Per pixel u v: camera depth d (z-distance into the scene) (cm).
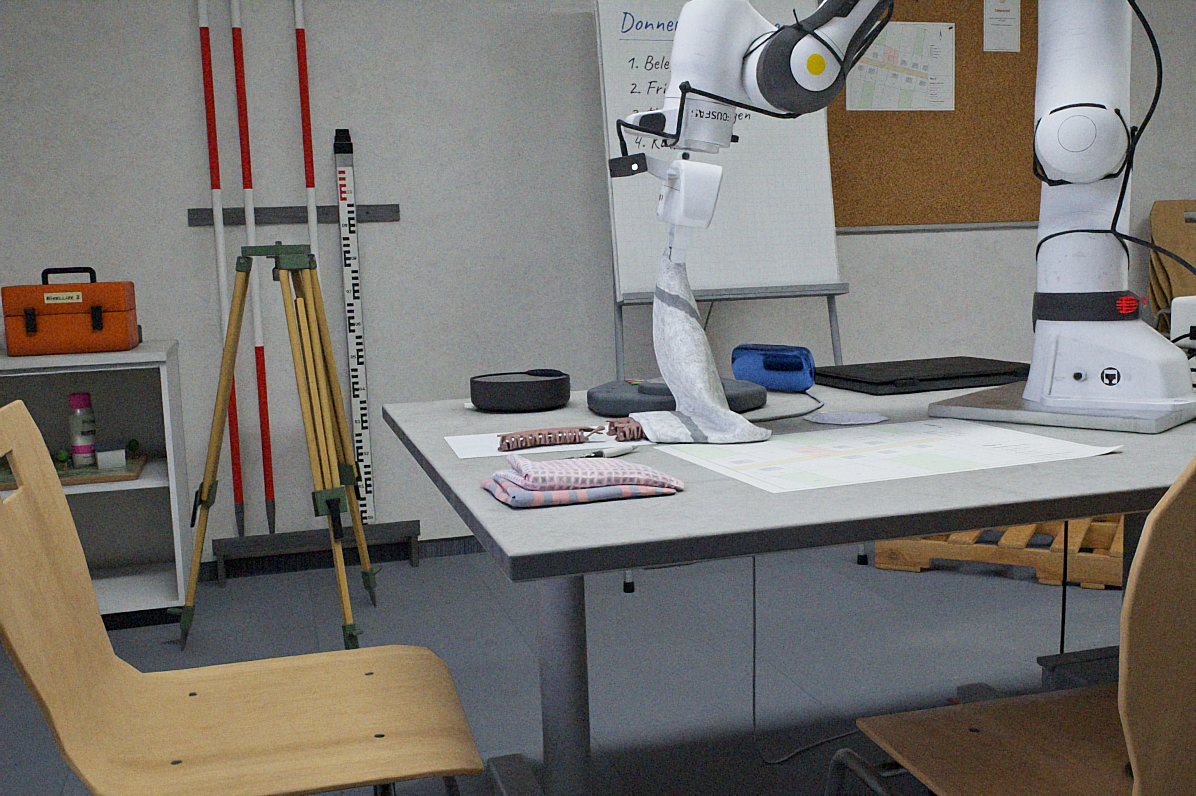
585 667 147.2
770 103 138.2
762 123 349.0
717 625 304.0
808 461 126.7
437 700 139.8
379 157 363.1
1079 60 144.5
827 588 333.0
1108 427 139.6
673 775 218.9
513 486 110.8
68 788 222.0
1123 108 142.6
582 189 382.2
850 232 410.7
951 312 425.5
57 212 339.6
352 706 137.5
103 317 309.8
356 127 360.2
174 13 342.3
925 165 413.9
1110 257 148.3
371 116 361.1
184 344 353.3
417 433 155.9
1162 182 444.6
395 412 177.3
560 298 384.2
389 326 369.8
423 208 368.6
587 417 165.4
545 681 146.5
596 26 337.0
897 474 118.2
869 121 405.9
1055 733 123.6
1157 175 443.6
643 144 338.6
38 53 333.6
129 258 346.4
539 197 378.5
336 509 277.2
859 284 413.9
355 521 319.6
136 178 344.5
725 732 237.4
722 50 138.7
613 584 344.1
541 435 141.8
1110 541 356.5
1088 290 148.8
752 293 340.5
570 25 375.1
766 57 134.0
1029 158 425.3
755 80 138.4
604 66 336.2
